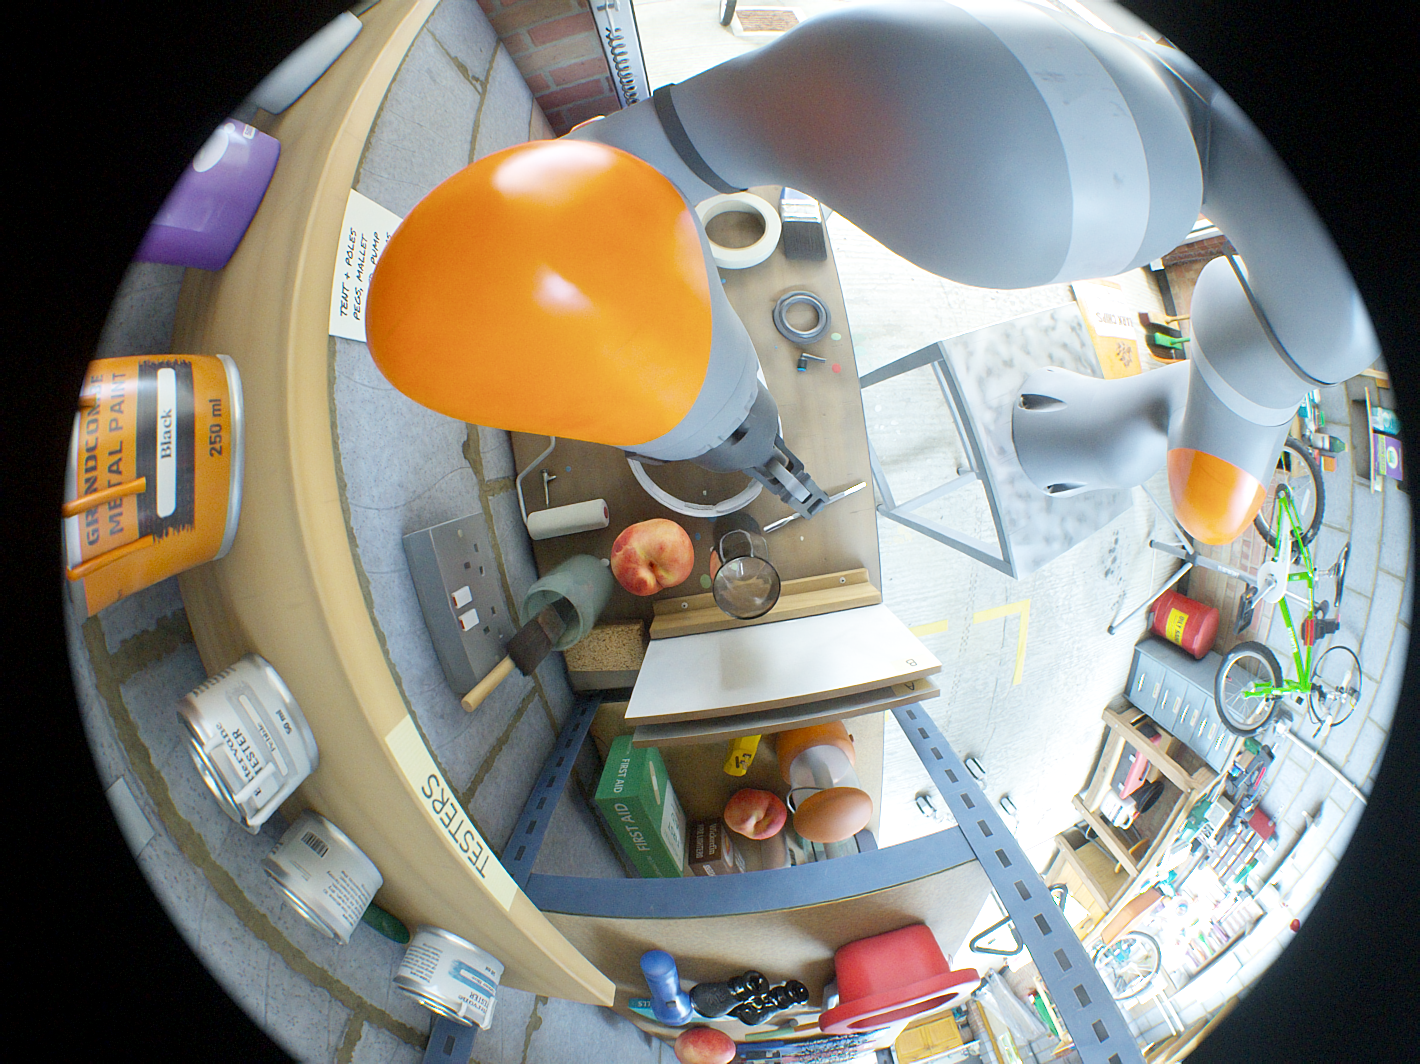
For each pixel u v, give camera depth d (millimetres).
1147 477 439
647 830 494
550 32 265
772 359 498
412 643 285
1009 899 198
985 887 264
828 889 261
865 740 632
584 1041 243
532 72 368
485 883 109
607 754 622
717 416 216
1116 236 68
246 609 78
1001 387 606
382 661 100
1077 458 515
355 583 93
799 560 558
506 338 106
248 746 58
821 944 270
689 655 462
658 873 520
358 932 111
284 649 82
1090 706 1757
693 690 389
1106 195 56
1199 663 1286
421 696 281
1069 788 1922
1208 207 60
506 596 466
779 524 542
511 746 401
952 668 1627
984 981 2849
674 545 474
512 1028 172
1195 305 156
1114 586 1588
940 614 1565
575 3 203
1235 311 103
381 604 255
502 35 225
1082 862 1721
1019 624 1598
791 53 66
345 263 181
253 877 61
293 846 77
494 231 79
